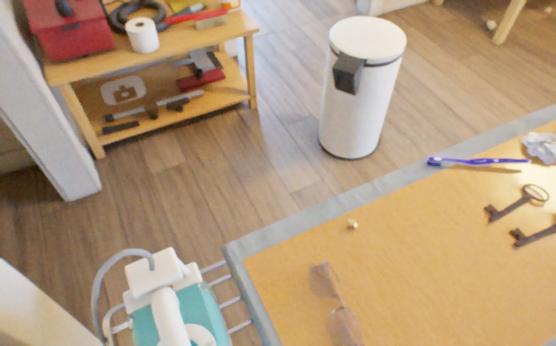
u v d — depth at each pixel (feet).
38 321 2.058
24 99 4.462
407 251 2.095
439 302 1.921
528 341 1.818
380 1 9.027
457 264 2.050
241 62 8.068
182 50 5.550
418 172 2.449
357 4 9.416
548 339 1.829
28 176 6.107
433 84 7.654
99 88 6.973
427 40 8.638
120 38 5.653
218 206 5.773
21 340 1.850
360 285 1.971
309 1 9.706
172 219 5.625
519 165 2.490
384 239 2.140
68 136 5.058
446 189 2.363
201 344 1.569
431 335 1.821
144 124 6.400
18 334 1.834
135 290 1.510
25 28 5.453
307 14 9.309
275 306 1.899
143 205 5.776
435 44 8.540
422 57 8.228
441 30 8.902
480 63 8.105
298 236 2.145
